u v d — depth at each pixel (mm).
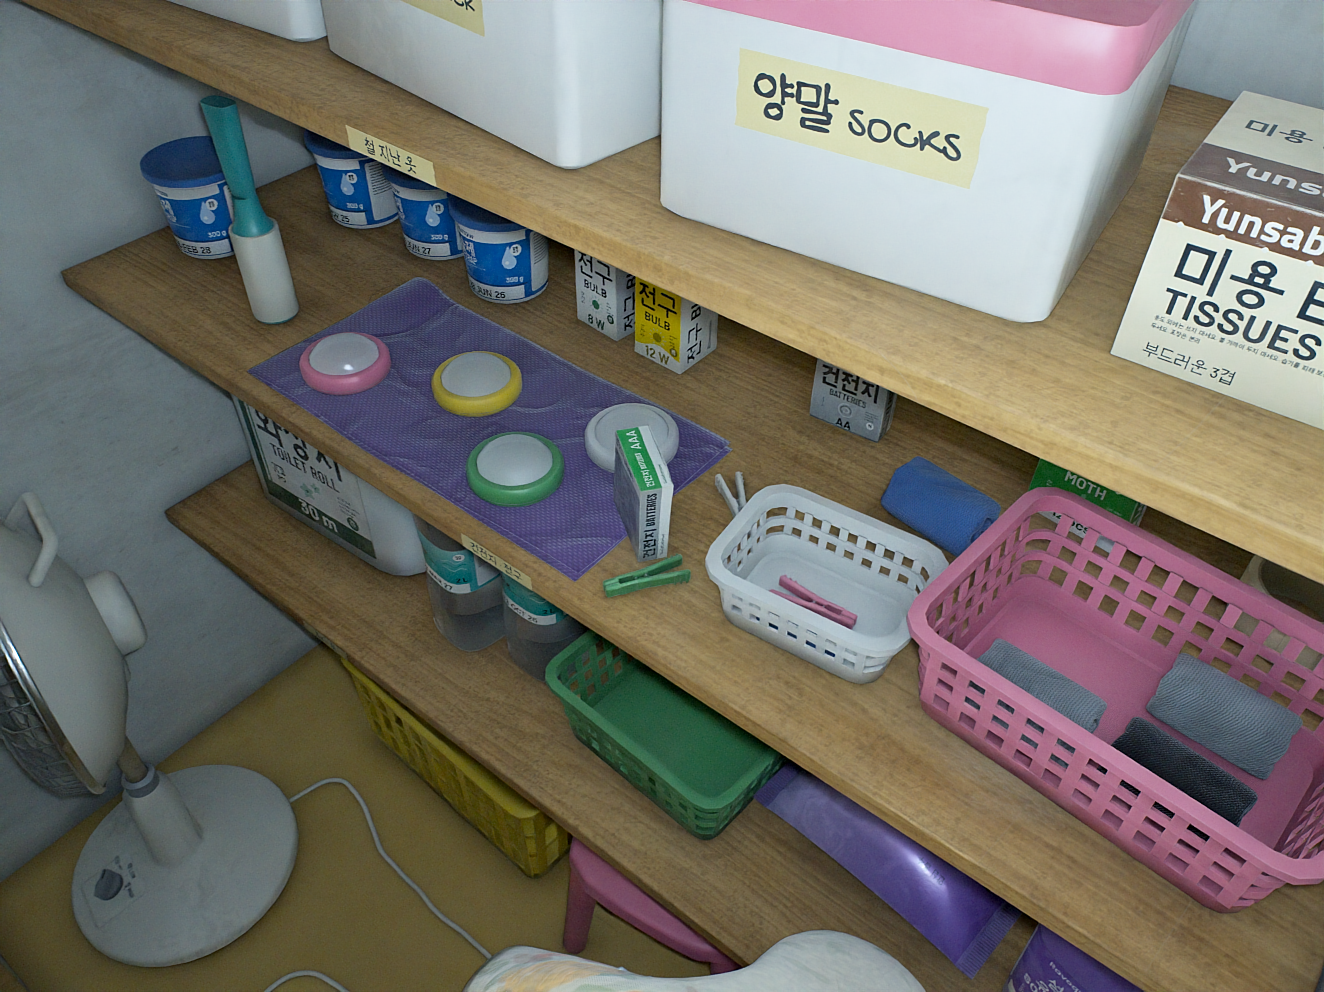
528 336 1129
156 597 1525
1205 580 764
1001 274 524
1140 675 813
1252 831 718
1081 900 683
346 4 727
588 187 637
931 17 466
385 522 1315
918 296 557
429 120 701
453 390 1035
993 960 1035
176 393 1401
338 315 1151
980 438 1020
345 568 1394
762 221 580
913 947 1043
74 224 1196
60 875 1539
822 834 1072
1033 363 515
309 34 788
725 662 818
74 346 1260
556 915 1510
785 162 551
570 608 866
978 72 473
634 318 1128
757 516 857
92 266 1213
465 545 924
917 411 1049
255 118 1315
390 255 1243
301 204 1327
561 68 605
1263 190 448
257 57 773
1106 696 798
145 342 1332
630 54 632
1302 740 761
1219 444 473
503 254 1124
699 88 552
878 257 555
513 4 603
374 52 731
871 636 835
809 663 819
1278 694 806
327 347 1046
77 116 1147
